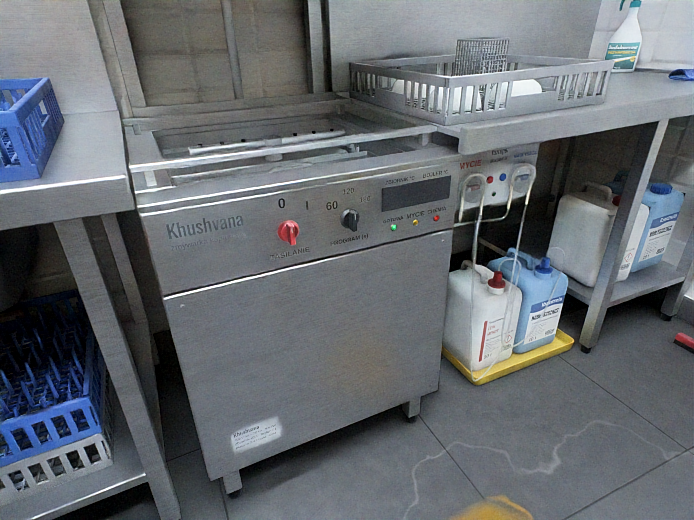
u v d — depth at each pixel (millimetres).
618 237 1393
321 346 1003
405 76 1085
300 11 1371
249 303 872
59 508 927
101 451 980
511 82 1016
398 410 1398
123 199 690
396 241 973
